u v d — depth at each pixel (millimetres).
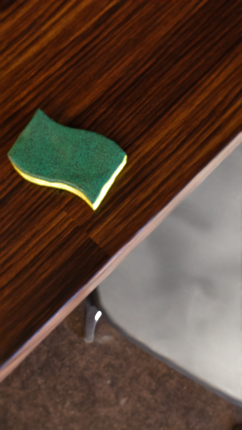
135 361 1460
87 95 656
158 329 857
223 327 858
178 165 631
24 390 1448
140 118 647
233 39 671
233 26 676
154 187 625
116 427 1419
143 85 658
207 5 684
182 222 903
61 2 690
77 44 674
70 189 617
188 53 668
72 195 625
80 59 669
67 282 599
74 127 646
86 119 648
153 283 878
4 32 681
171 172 629
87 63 667
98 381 1449
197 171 629
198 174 631
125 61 667
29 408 1436
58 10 687
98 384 1447
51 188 627
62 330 1485
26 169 606
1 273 604
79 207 621
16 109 654
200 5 684
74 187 601
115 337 1477
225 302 870
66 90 659
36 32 680
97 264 604
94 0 690
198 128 642
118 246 608
